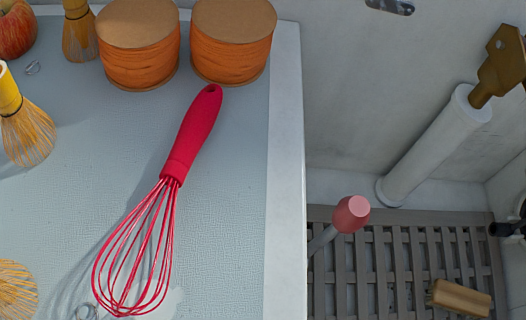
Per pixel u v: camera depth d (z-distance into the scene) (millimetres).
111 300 271
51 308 269
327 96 641
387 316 671
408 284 746
